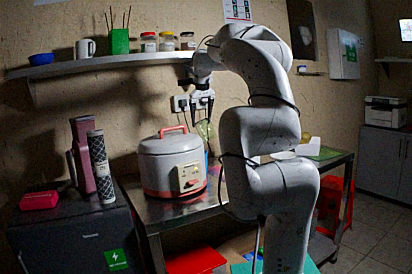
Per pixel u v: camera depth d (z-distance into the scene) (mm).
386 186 1991
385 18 2113
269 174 404
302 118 1790
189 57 1075
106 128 1154
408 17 1829
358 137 2283
